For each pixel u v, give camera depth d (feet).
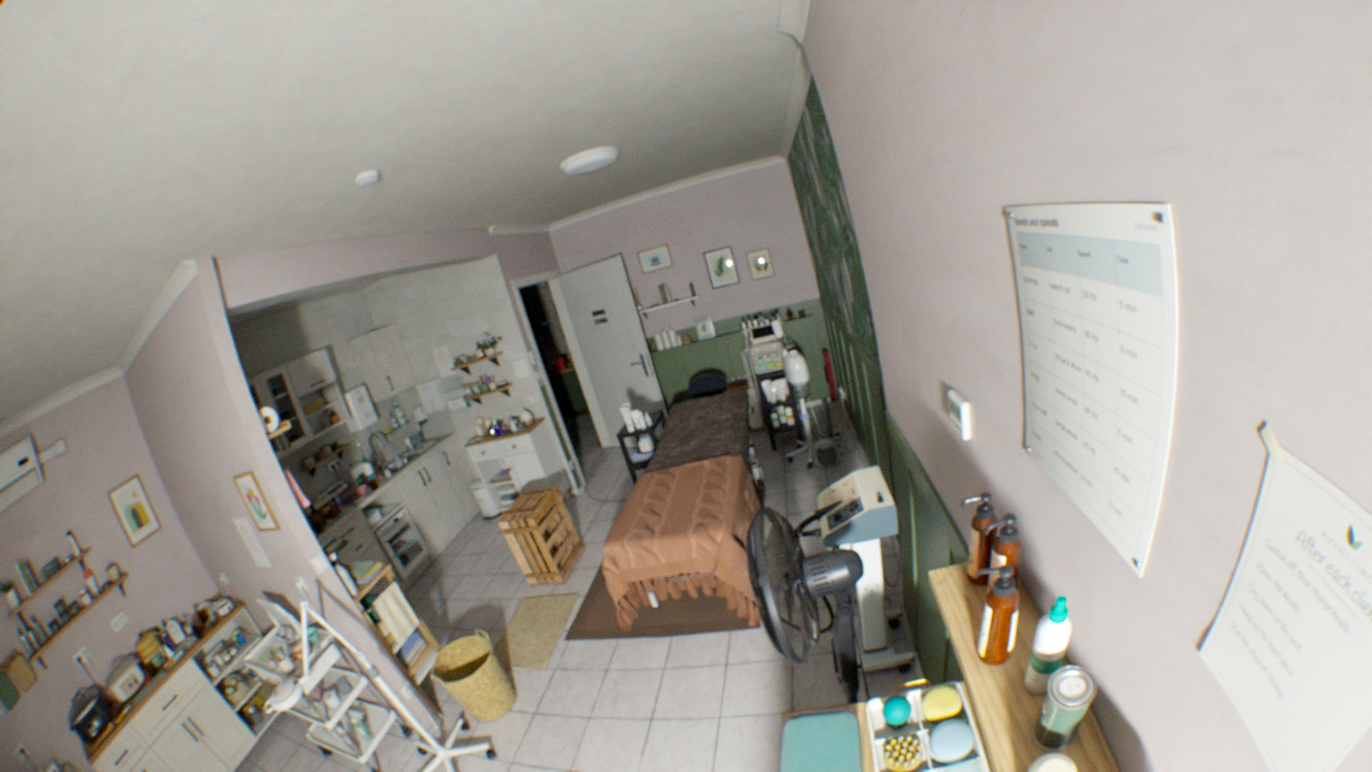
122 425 5.314
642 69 5.130
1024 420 2.029
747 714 6.167
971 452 2.947
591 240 16.559
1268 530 0.526
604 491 14.969
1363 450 0.238
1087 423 1.423
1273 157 0.357
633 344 15.891
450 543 13.962
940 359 3.298
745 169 15.002
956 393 3.008
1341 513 0.290
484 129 5.441
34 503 2.596
